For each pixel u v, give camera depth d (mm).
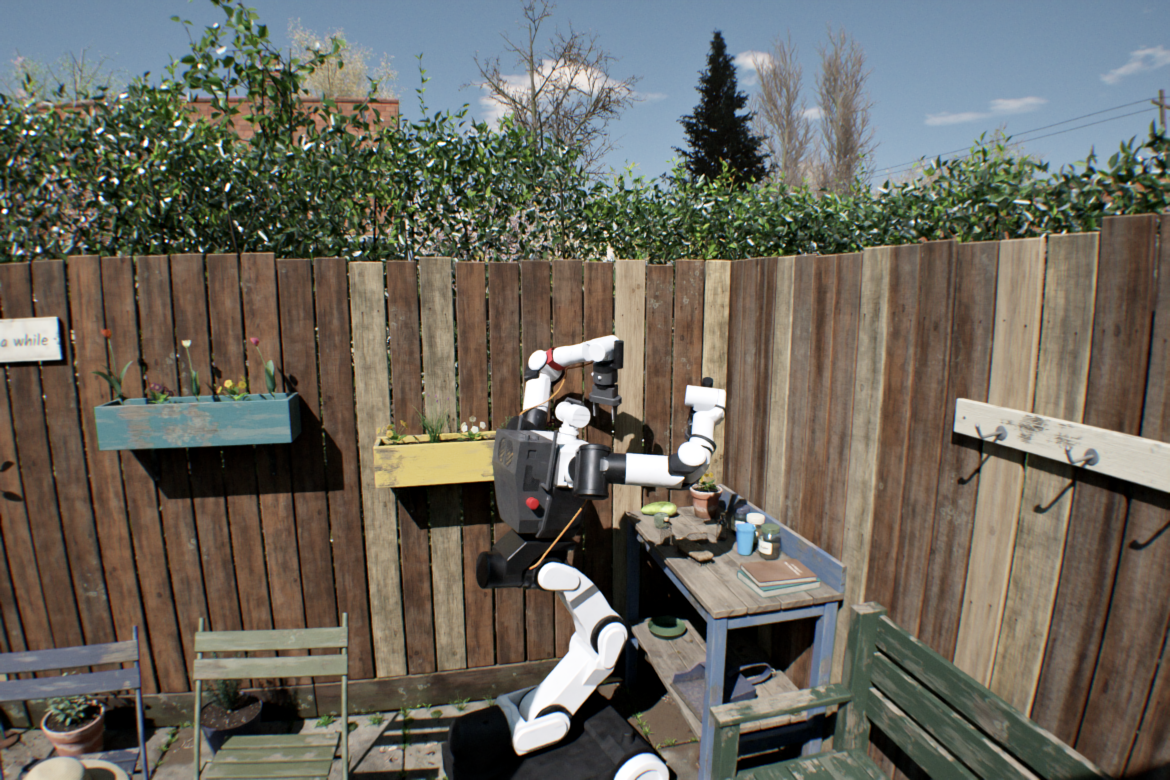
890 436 1695
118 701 2274
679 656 2356
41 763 1365
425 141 2954
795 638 2190
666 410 2599
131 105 2619
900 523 1677
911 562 1622
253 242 3000
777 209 3506
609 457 1768
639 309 2506
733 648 2402
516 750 1971
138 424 1993
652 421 2593
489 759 1944
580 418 1945
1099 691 1079
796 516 2172
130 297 2081
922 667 1441
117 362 2103
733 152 22410
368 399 2325
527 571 1933
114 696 2270
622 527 2640
